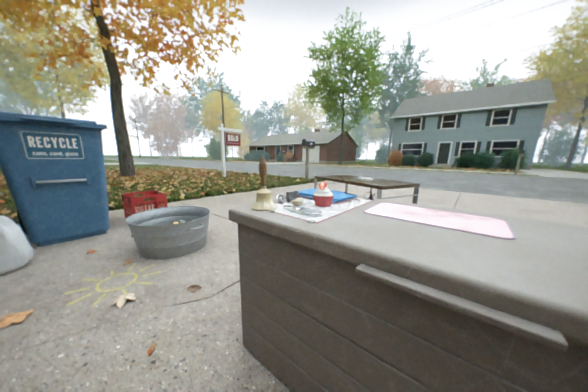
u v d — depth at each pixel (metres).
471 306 0.277
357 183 2.325
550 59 21.642
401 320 0.377
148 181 5.296
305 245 0.472
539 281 0.286
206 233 1.669
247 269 0.666
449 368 0.335
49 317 0.914
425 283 0.324
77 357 0.737
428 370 0.357
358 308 0.431
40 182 1.502
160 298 1.047
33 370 0.690
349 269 0.430
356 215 0.600
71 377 0.671
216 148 35.486
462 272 0.305
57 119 1.535
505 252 0.374
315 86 20.945
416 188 2.346
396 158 21.873
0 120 1.343
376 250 0.376
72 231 1.705
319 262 0.478
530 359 0.275
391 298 0.383
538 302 0.250
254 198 3.590
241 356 0.750
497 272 0.307
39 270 1.279
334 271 0.455
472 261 0.339
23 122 1.411
